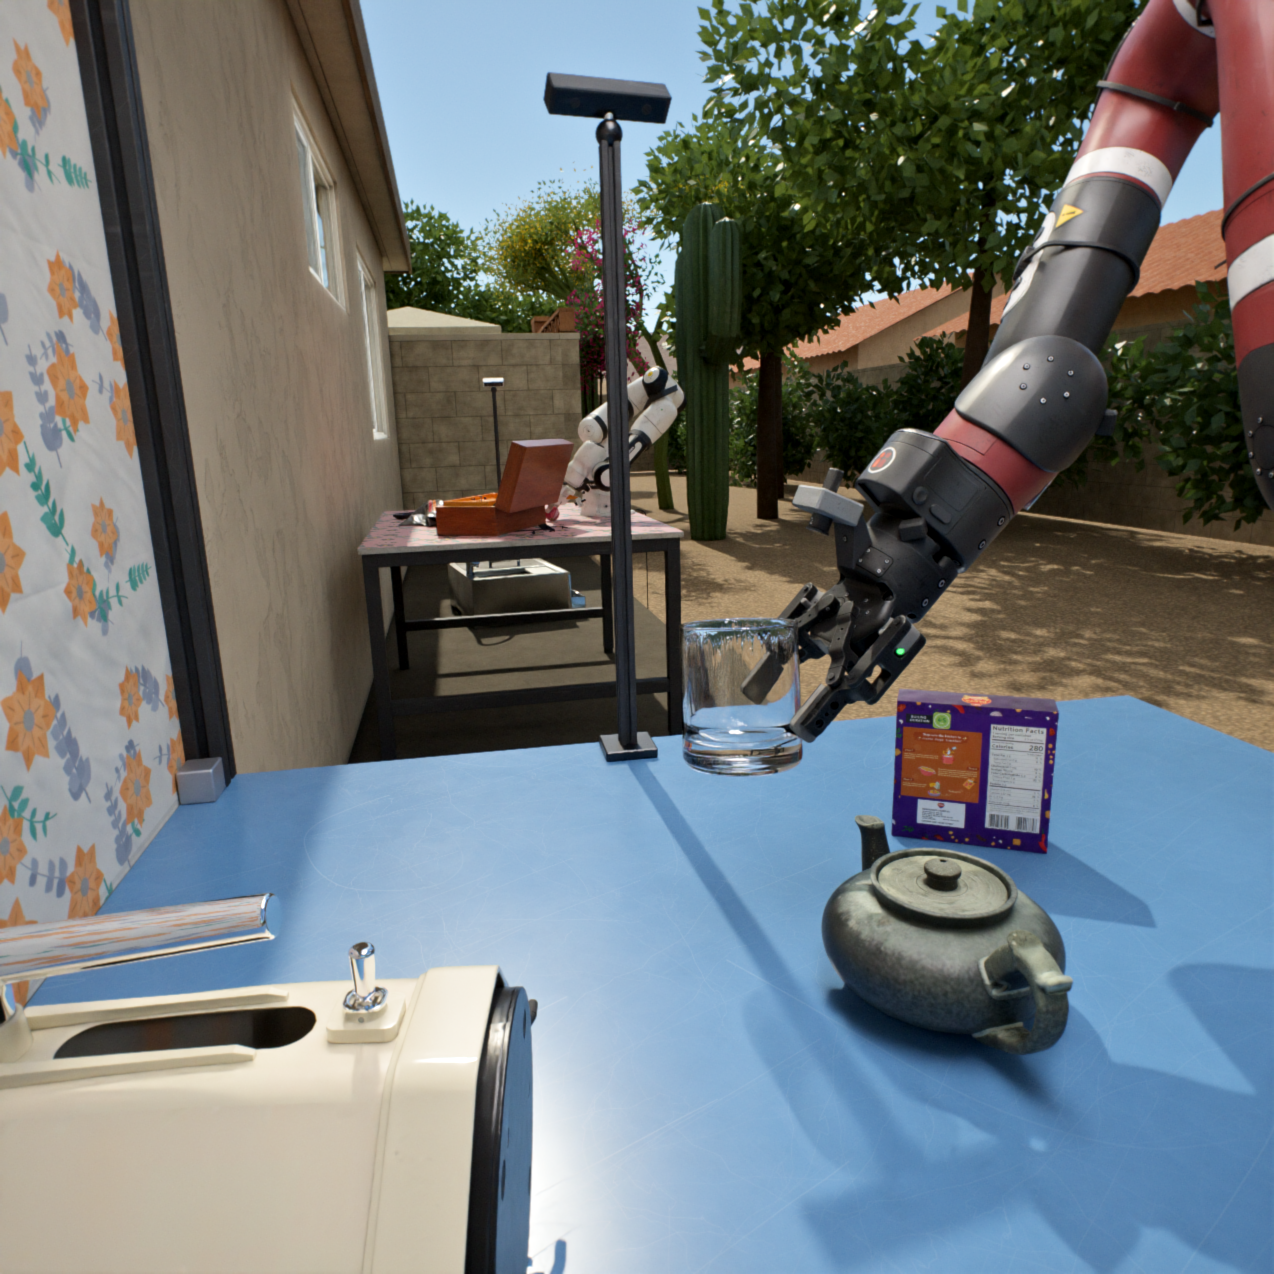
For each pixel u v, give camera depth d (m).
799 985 0.598
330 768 1.013
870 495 0.653
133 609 0.839
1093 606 5.216
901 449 0.619
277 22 2.669
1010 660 4.120
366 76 3.436
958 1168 0.448
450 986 0.353
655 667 4.085
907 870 0.589
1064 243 0.766
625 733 1.023
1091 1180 0.439
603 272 0.919
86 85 0.803
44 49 0.733
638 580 6.561
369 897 0.728
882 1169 0.449
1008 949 0.493
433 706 2.919
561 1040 0.551
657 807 0.883
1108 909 0.678
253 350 1.988
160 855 0.813
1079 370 0.615
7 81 0.667
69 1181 0.295
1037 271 0.782
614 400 0.937
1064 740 1.031
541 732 3.255
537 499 3.108
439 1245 0.280
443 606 5.666
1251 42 0.619
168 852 0.818
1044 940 0.536
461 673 4.082
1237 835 0.789
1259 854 0.754
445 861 0.785
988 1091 0.499
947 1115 0.483
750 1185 0.442
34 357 0.679
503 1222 0.306
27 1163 0.299
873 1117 0.483
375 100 3.924
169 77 1.487
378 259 6.549
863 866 0.650
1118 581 5.962
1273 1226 0.411
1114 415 0.634
